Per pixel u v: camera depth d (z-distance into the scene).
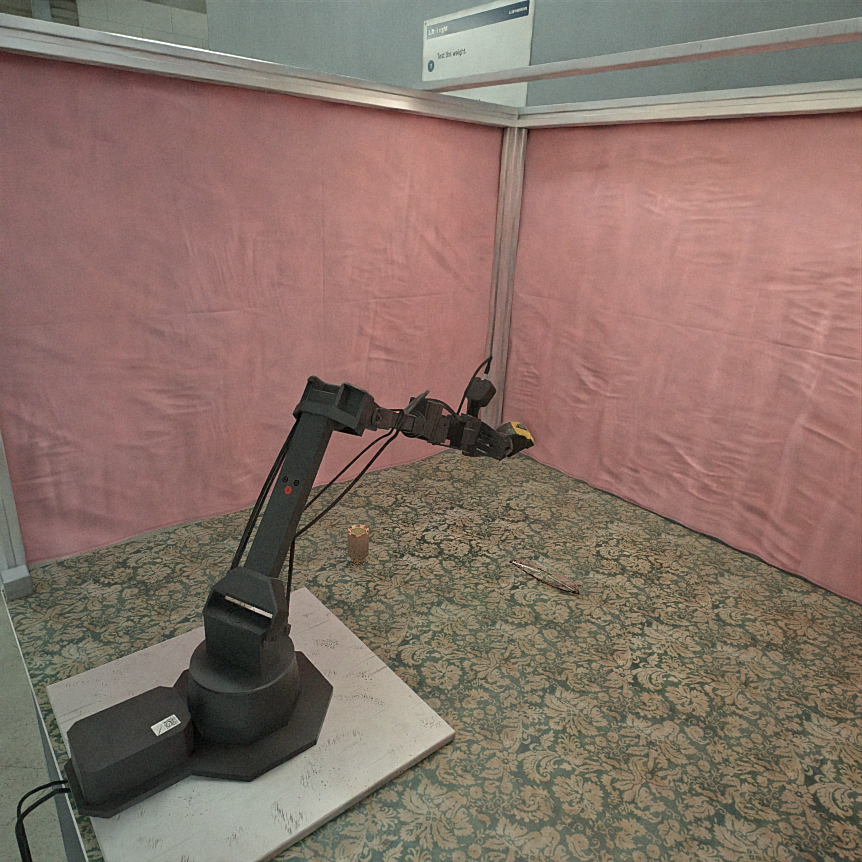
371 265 1.345
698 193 1.186
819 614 1.066
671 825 0.689
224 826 0.650
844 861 0.660
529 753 0.769
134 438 1.138
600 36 1.376
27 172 0.918
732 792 0.732
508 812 0.694
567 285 1.453
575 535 1.277
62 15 4.320
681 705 0.855
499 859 0.644
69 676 0.849
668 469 1.344
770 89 1.019
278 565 0.764
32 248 0.949
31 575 1.058
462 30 1.674
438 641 0.953
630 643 0.971
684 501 1.332
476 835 0.667
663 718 0.832
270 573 0.753
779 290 1.112
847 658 0.963
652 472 1.374
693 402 1.276
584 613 1.036
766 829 0.690
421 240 1.402
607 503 1.420
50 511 1.077
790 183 1.069
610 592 1.096
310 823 0.657
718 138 1.140
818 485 1.121
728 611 1.061
